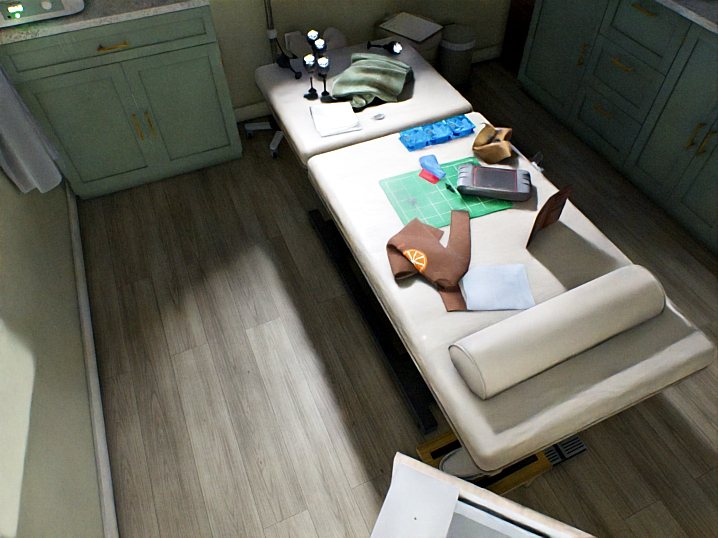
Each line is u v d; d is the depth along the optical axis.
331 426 1.882
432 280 1.423
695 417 1.893
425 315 1.372
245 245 2.454
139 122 2.434
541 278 1.449
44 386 1.515
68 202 2.523
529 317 1.278
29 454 1.285
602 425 1.877
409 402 1.885
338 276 2.330
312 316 2.192
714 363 2.035
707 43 2.074
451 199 1.652
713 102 2.121
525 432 1.167
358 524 1.671
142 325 2.168
